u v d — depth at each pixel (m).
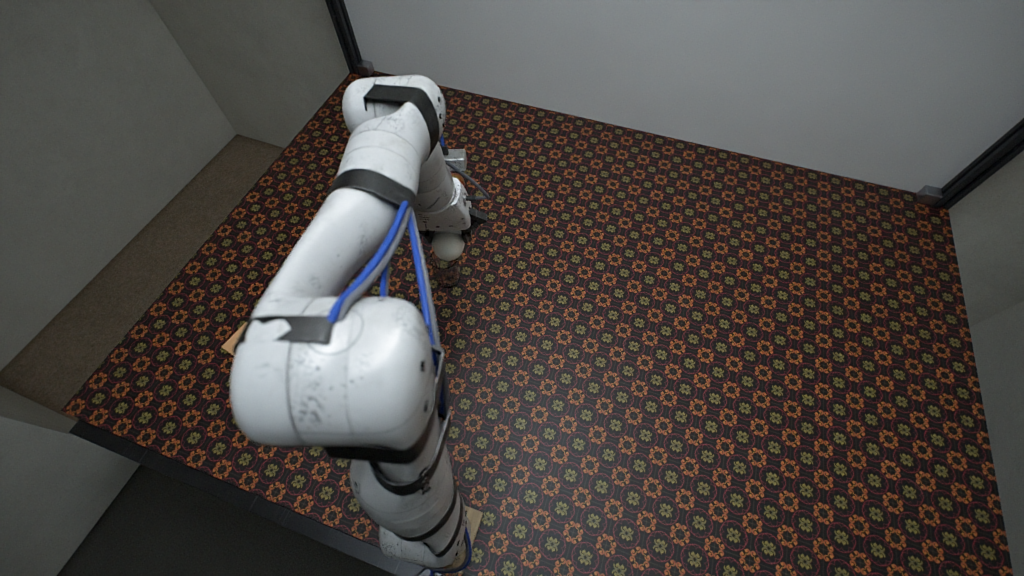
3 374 1.780
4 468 1.205
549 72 1.369
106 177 1.931
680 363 1.036
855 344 1.058
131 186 2.039
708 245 1.204
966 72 1.019
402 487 0.347
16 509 1.265
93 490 1.468
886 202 1.276
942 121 1.118
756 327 1.081
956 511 0.879
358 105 0.453
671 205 1.274
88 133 1.820
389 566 0.840
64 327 1.883
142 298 1.951
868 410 0.980
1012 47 0.956
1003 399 1.493
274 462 0.931
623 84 1.321
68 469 1.369
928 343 1.058
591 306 1.112
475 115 1.471
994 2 0.908
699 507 0.885
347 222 0.339
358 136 0.400
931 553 0.844
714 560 0.840
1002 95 1.032
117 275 2.012
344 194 0.347
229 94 2.205
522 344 1.062
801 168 1.344
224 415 0.981
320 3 1.581
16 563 1.310
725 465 0.924
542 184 1.317
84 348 1.834
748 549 0.849
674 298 1.122
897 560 0.839
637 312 1.103
